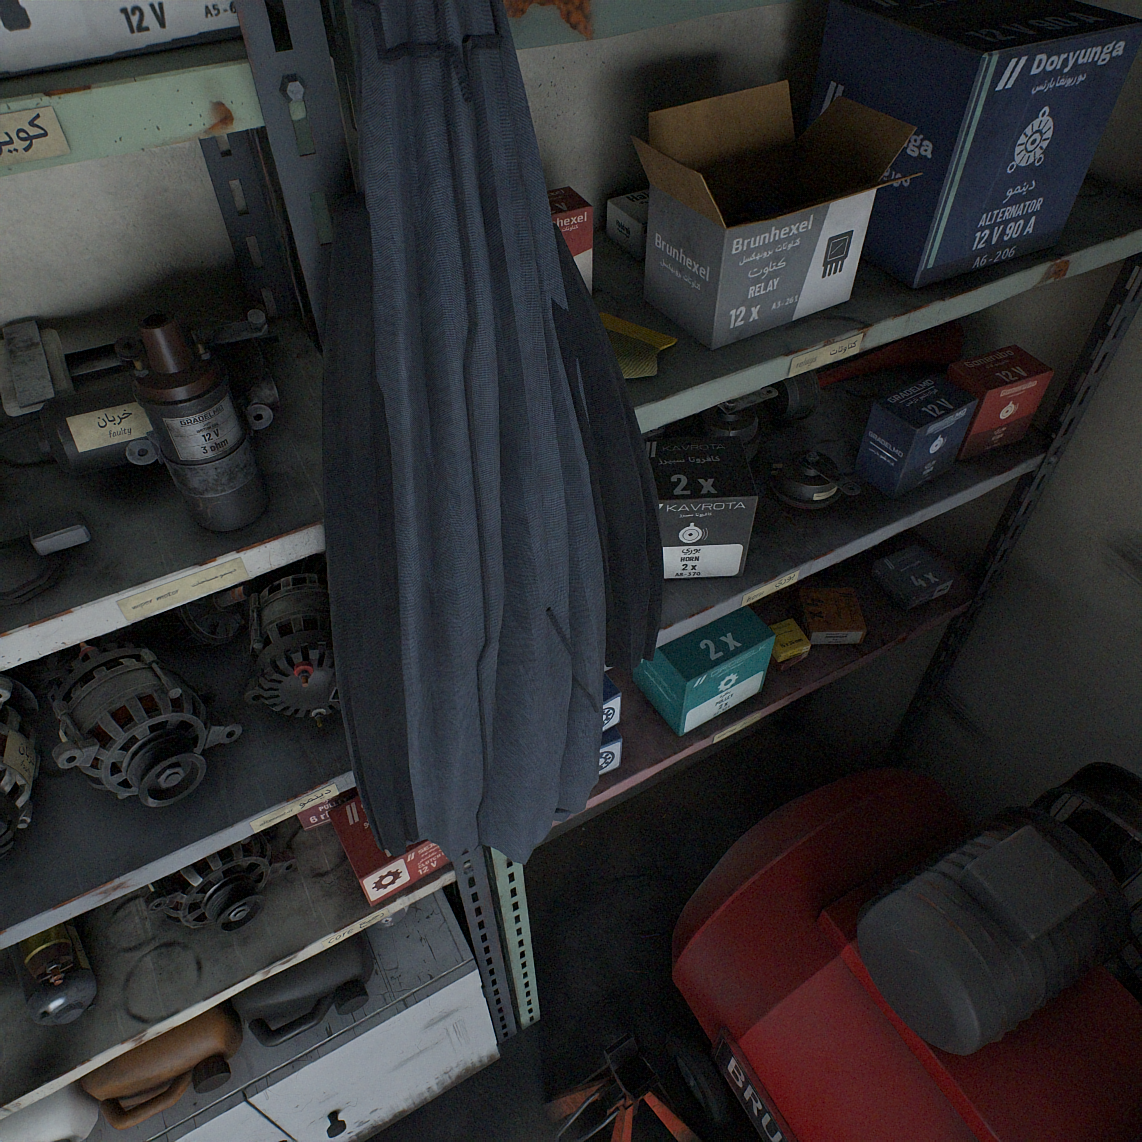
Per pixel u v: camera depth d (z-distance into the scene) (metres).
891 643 1.348
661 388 0.736
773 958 1.155
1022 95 0.742
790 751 2.103
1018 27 0.744
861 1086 1.050
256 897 0.994
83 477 0.665
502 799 0.870
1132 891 1.408
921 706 1.622
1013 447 1.188
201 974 1.011
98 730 0.767
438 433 0.525
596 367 0.556
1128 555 1.194
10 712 0.788
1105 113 0.805
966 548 1.456
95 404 0.623
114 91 0.403
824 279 0.795
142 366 0.536
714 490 0.938
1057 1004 1.028
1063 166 0.827
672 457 0.979
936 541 1.513
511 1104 1.592
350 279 0.451
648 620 0.786
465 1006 1.354
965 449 1.154
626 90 0.874
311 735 0.876
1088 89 0.774
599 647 0.761
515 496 0.604
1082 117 0.795
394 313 0.459
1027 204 0.839
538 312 0.497
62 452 0.615
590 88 0.854
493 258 0.474
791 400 1.152
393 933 1.311
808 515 1.097
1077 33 0.731
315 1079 1.237
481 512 0.564
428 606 0.640
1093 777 1.031
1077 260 0.909
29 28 0.396
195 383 0.537
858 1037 1.068
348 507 0.538
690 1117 1.575
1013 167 0.796
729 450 0.986
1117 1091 0.965
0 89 0.394
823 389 1.288
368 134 0.408
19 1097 0.927
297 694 0.841
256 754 0.861
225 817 0.814
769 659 1.220
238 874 1.005
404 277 0.448
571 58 0.825
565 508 0.612
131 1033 0.968
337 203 0.439
